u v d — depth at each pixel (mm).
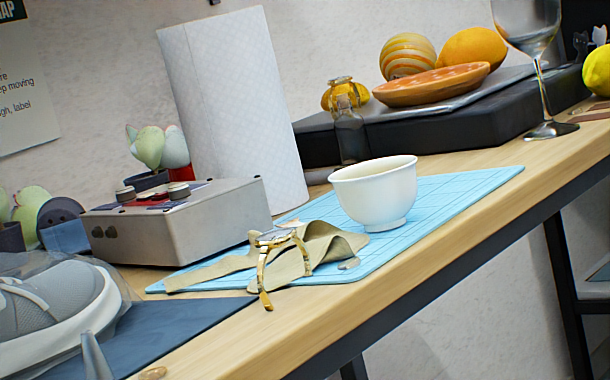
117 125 1602
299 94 1944
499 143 1314
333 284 885
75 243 1301
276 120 1224
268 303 845
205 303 910
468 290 2359
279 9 1916
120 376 769
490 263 2443
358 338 910
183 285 981
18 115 1455
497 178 1123
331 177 1028
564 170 1160
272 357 769
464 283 2348
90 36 1573
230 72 1192
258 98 1207
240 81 1196
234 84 1195
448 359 2277
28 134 1466
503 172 1146
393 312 953
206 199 1061
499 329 2455
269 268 951
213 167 1220
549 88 1428
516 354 2509
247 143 1207
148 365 789
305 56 1965
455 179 1170
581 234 2827
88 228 1172
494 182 1107
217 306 892
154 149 1447
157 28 1679
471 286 2370
